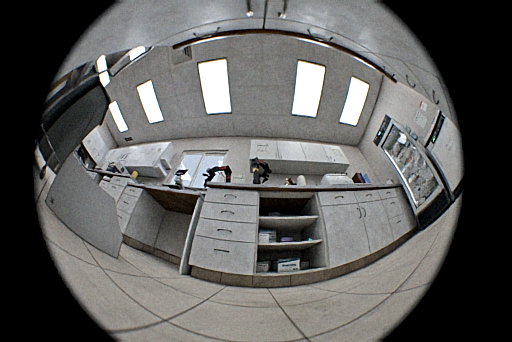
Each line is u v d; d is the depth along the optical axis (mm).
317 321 122
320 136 2666
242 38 1321
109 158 2236
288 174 2083
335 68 1455
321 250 822
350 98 1818
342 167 1845
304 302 291
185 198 1215
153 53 1292
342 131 2446
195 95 2171
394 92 955
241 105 2336
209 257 768
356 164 2202
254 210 1036
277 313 226
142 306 93
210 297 354
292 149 2022
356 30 89
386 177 1596
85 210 203
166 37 207
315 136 2688
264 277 736
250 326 147
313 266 869
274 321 171
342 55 1196
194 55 1530
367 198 999
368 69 1161
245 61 1662
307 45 1267
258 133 2811
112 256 262
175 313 136
